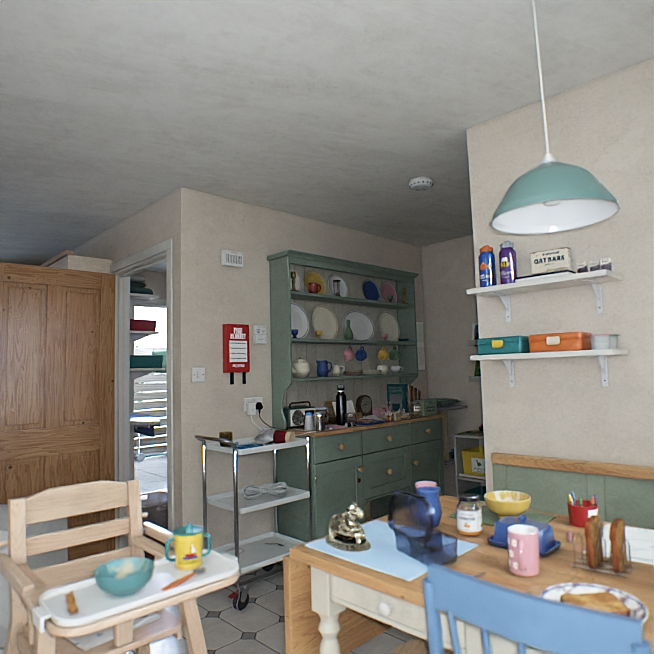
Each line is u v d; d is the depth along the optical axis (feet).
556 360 6.754
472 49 5.853
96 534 4.949
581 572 3.932
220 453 10.153
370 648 7.349
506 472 7.110
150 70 6.084
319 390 12.092
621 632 2.346
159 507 14.305
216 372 10.250
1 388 10.343
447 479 14.603
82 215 11.566
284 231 11.821
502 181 7.419
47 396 10.919
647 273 6.004
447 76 6.415
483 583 2.862
